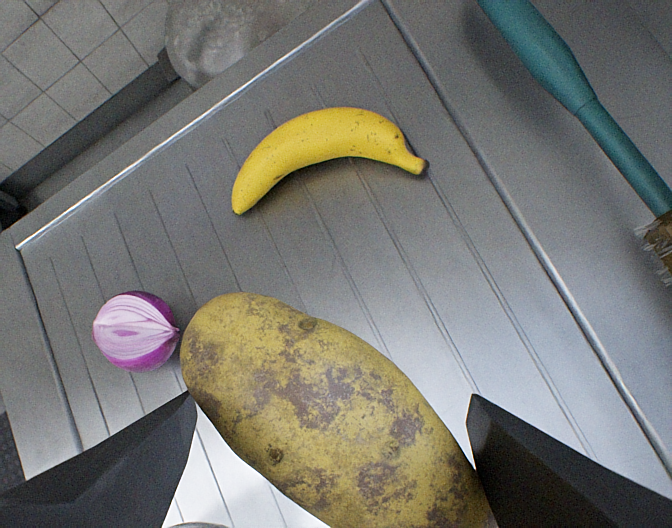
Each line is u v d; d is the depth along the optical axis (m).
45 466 0.441
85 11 1.183
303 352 0.103
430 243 0.339
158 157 0.431
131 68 1.381
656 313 0.283
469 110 0.331
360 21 0.372
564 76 0.283
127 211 0.438
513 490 0.095
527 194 0.313
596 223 0.298
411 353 0.337
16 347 0.466
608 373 0.295
